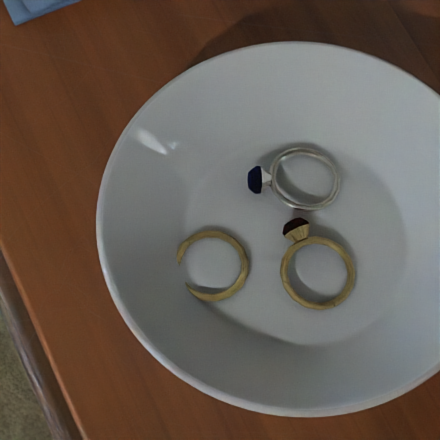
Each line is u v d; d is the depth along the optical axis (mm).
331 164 333
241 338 311
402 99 329
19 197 337
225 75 330
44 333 321
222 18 364
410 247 324
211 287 319
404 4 368
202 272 320
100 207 309
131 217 315
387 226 327
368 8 367
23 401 1128
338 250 321
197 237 323
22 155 343
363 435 311
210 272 321
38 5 354
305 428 311
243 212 328
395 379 294
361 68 331
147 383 316
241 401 288
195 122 329
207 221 327
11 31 360
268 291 319
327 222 327
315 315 316
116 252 307
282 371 302
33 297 325
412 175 329
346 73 332
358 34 363
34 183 339
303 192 331
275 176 329
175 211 325
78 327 322
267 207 329
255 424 312
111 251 306
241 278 318
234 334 312
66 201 337
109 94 352
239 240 325
